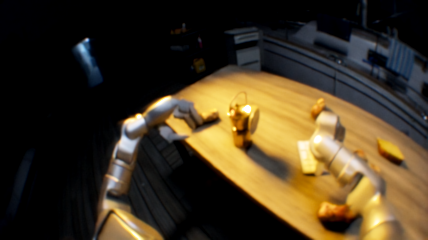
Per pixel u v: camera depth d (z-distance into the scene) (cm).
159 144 186.6
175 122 66.3
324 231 25.0
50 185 147.8
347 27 121.4
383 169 28.5
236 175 42.8
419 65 59.9
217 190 105.0
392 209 8.2
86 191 140.6
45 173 172.3
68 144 232.9
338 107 54.8
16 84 199.3
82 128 269.8
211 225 106.9
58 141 256.4
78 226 101.8
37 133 186.7
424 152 19.7
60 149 226.1
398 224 5.6
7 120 178.3
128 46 563.2
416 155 22.4
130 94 333.6
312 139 27.5
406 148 27.6
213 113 60.3
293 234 70.9
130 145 31.0
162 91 300.7
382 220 8.0
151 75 399.8
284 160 43.1
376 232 7.5
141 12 541.1
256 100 68.0
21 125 261.1
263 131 53.5
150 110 34.1
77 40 390.5
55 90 549.5
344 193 29.8
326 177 35.2
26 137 270.9
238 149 49.7
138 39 592.6
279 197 35.2
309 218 28.8
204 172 118.4
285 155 44.3
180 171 152.1
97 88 487.6
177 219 113.8
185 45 254.9
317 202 31.0
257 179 40.5
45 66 310.6
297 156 43.0
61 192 137.8
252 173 42.3
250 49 214.7
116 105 306.7
